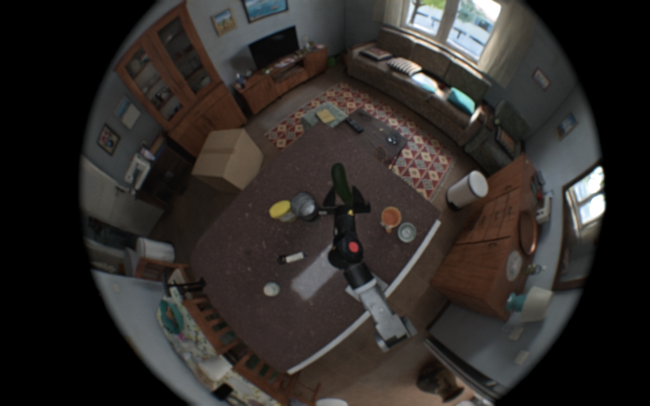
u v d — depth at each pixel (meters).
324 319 0.614
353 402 0.670
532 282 0.386
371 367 0.930
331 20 1.765
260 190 0.849
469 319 0.722
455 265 1.015
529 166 0.753
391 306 1.198
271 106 2.079
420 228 0.763
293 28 1.394
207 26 0.677
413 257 0.716
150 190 1.188
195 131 1.306
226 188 1.437
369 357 0.988
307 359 0.517
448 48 1.334
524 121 1.007
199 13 0.440
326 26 1.829
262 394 0.319
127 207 0.791
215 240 0.744
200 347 0.413
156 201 1.243
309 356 0.524
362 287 0.295
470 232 1.134
